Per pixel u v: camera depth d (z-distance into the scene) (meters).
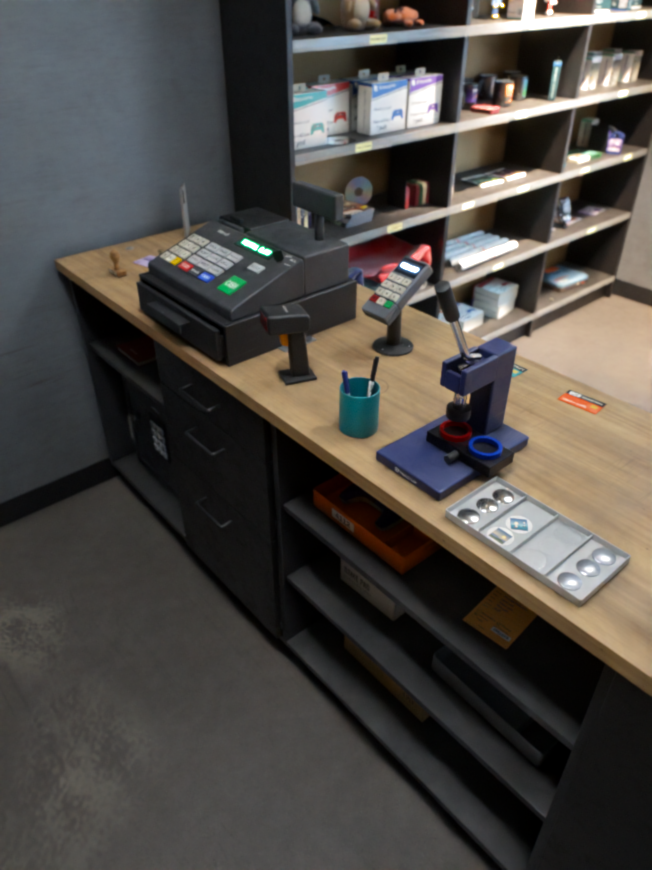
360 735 1.797
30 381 2.287
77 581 2.246
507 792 1.566
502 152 3.361
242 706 1.868
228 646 2.031
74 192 2.105
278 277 1.557
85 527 2.459
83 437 2.522
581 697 1.198
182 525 2.310
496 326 3.478
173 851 1.565
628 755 0.994
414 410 1.415
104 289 1.941
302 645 1.904
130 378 2.122
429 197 2.807
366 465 1.262
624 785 1.025
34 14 1.828
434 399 1.450
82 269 2.067
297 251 1.610
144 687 1.918
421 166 2.778
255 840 1.584
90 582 2.242
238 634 2.067
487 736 1.403
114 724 1.825
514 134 3.287
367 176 2.850
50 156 2.013
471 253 3.181
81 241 2.188
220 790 1.679
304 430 1.356
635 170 3.695
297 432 1.362
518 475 1.236
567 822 1.173
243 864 1.542
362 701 1.760
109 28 1.963
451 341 1.669
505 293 3.506
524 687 1.215
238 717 1.841
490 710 1.399
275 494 1.614
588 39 2.868
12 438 2.337
